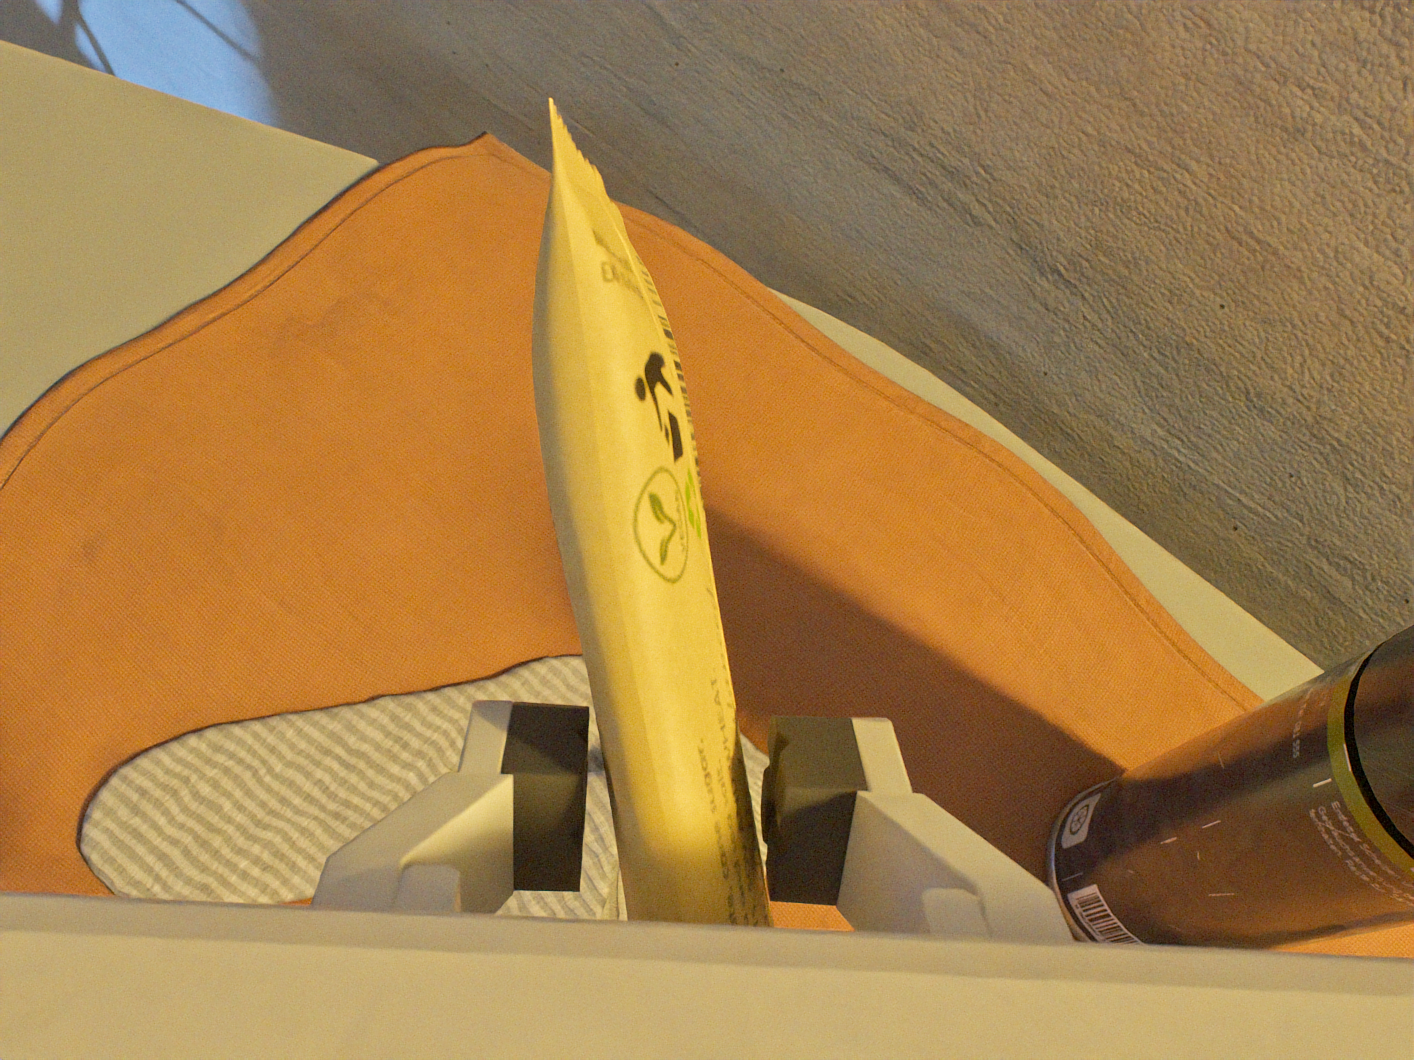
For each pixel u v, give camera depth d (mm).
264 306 460
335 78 788
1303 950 413
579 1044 94
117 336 451
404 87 739
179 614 414
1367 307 420
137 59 981
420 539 434
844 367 475
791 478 457
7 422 435
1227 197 426
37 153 475
